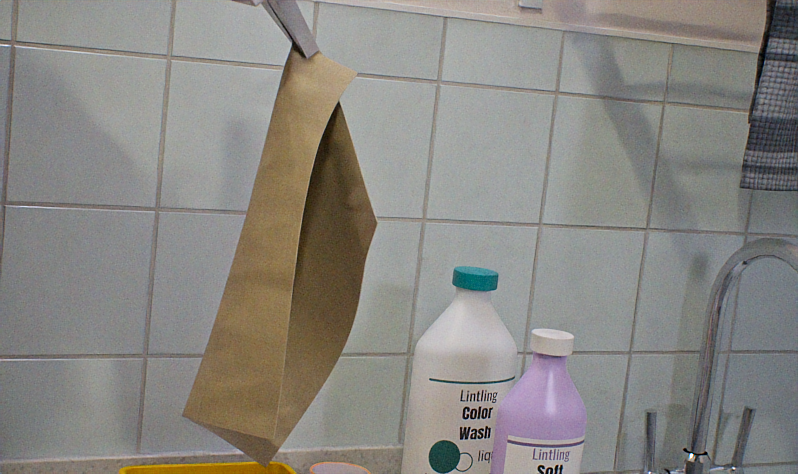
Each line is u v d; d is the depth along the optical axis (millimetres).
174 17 1336
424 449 1372
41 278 1326
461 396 1365
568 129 1554
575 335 1610
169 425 1411
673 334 1673
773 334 1742
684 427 1707
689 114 1623
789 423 1782
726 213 1674
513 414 1255
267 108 1394
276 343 984
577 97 1552
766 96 1316
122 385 1381
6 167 1293
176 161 1363
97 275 1349
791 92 1323
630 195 1608
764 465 1776
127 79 1327
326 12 1403
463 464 1379
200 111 1364
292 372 1097
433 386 1362
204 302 1403
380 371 1506
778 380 1760
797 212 1723
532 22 1507
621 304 1631
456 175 1503
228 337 1014
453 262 1521
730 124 1652
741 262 1574
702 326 1690
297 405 1102
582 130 1563
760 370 1744
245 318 1004
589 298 1609
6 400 1333
